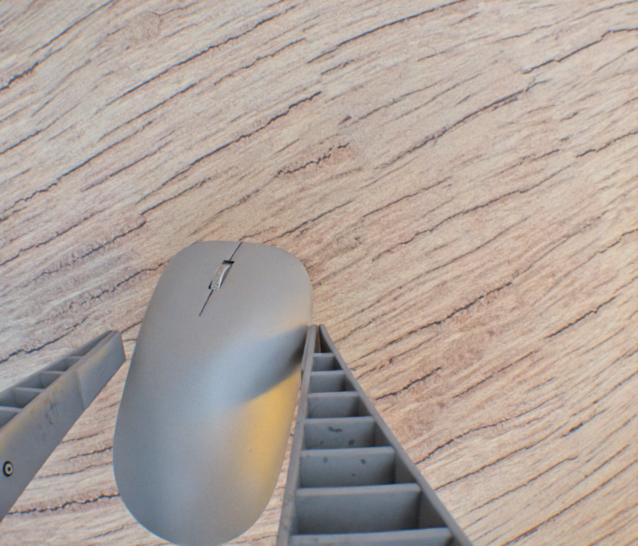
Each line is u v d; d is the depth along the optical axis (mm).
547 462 213
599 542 218
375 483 89
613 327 208
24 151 203
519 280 207
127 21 199
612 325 208
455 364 210
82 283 208
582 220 204
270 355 149
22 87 201
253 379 145
